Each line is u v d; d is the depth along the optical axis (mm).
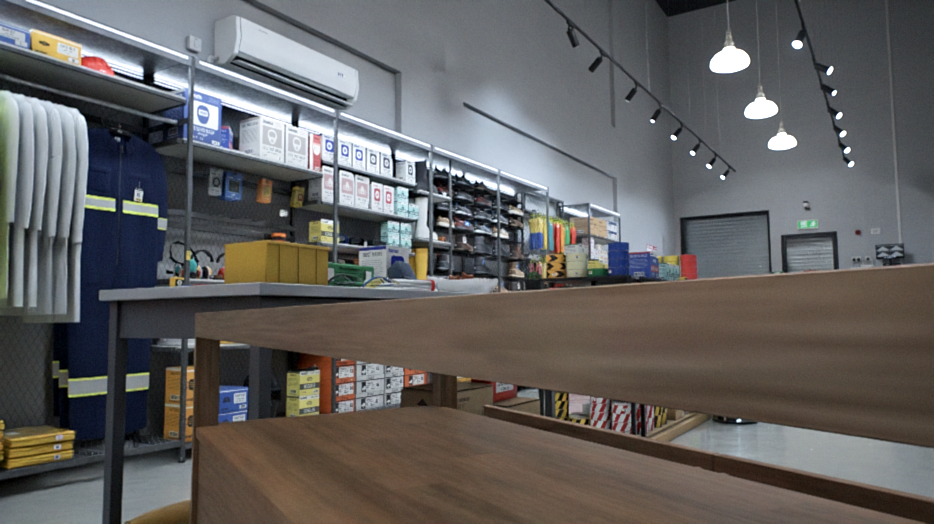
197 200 4301
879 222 11943
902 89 11887
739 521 655
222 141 4186
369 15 5853
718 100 13566
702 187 13624
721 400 216
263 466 914
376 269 2654
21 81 3136
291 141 4525
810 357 190
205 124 3957
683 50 14011
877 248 11779
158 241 3777
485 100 7499
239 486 919
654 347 243
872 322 176
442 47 6811
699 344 225
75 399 3345
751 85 13246
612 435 1175
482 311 349
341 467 905
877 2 12180
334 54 5554
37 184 2937
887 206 11894
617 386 259
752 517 668
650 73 12964
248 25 4517
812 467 3388
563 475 850
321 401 4693
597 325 270
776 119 12961
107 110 3803
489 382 2604
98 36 3453
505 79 7925
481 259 6880
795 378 194
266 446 1058
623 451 998
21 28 3353
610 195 10955
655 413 4139
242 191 4605
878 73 12099
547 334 299
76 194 3083
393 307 451
